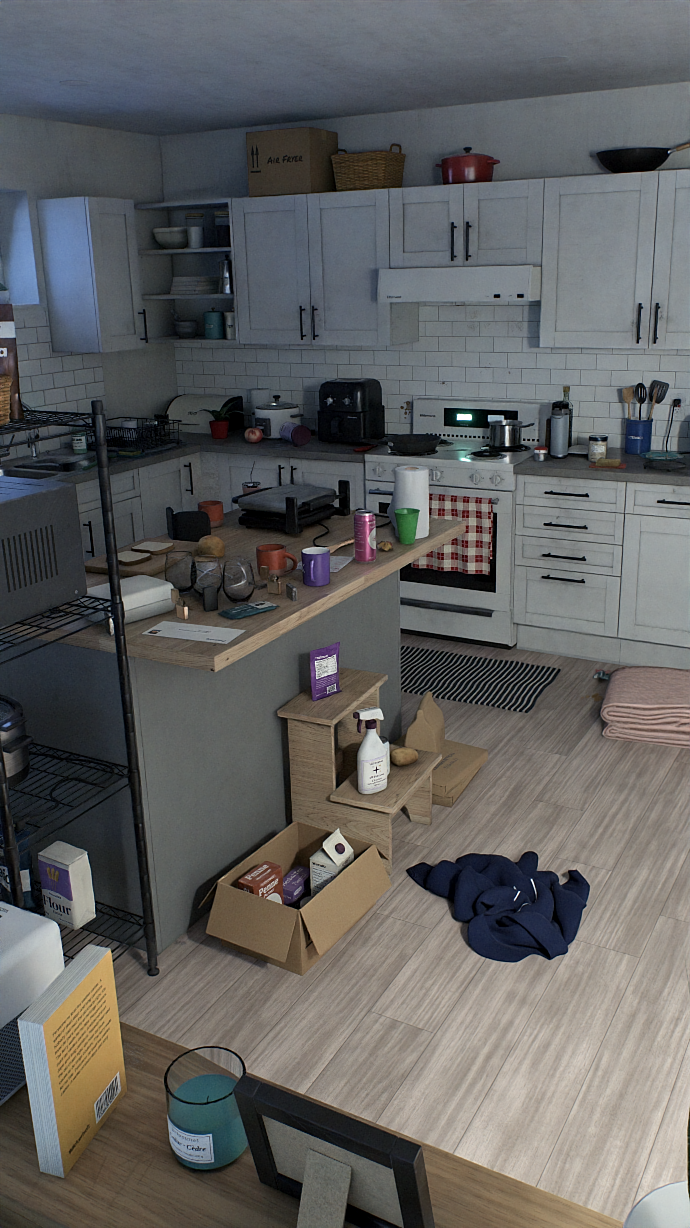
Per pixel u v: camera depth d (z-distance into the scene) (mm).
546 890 2940
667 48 3783
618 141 4695
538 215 4631
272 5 3027
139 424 5989
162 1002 2671
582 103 4722
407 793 3186
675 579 4544
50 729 2800
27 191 5058
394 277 4906
